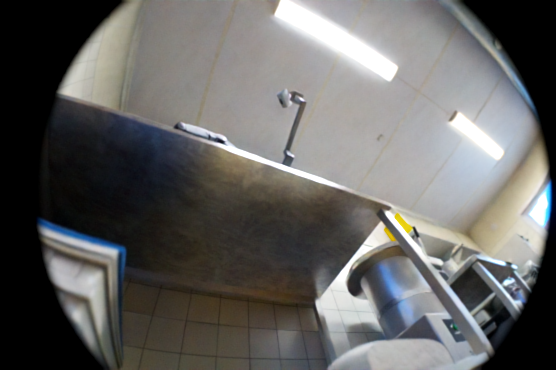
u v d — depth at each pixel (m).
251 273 1.122
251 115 2.583
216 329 0.988
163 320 0.913
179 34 2.023
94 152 0.683
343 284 1.624
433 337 0.775
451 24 2.314
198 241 0.957
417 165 3.358
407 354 0.477
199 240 0.955
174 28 1.984
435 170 3.471
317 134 2.839
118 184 0.759
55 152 0.648
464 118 2.991
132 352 0.749
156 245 0.933
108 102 1.957
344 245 1.123
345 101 2.670
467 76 2.703
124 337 0.779
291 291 1.260
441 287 0.668
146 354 0.770
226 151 0.766
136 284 0.985
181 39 2.051
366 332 1.333
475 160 3.506
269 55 2.277
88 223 0.819
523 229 3.481
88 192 0.751
